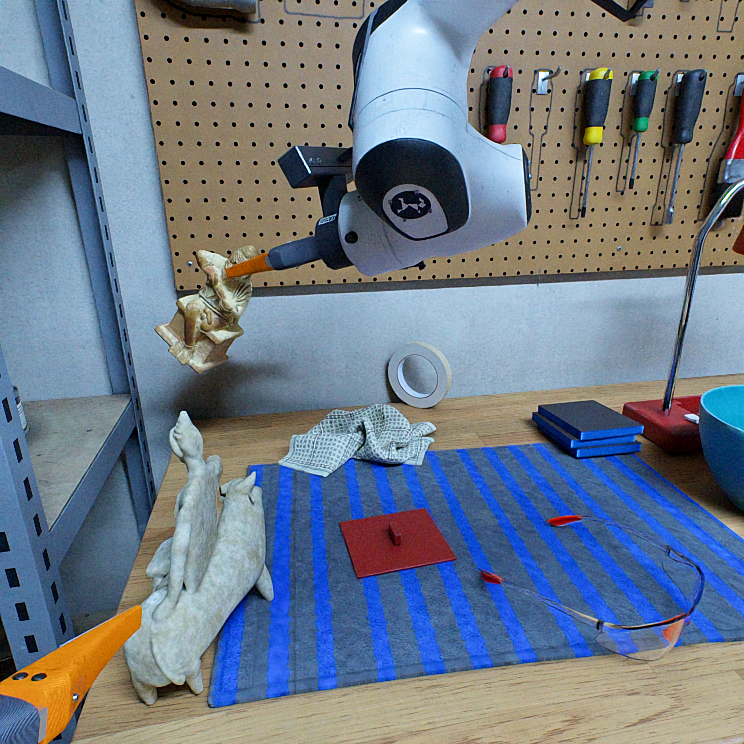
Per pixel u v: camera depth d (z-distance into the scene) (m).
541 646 0.449
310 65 0.756
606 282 0.988
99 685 0.425
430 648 0.447
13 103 0.514
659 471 0.725
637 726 0.389
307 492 0.674
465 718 0.395
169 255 0.824
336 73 0.766
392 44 0.418
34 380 0.847
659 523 0.608
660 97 0.869
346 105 0.782
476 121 0.825
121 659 0.447
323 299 0.894
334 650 0.446
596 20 0.811
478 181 0.430
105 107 0.746
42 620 0.498
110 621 0.241
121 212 0.792
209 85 0.740
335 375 0.944
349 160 0.572
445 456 0.760
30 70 0.716
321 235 0.547
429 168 0.396
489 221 0.466
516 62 0.808
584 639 0.455
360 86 0.432
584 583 0.518
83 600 0.994
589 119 0.825
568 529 0.598
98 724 0.395
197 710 0.403
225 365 0.899
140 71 0.740
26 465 0.475
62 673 0.187
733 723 0.392
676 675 0.428
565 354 1.022
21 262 0.789
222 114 0.755
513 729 0.387
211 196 0.787
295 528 0.604
